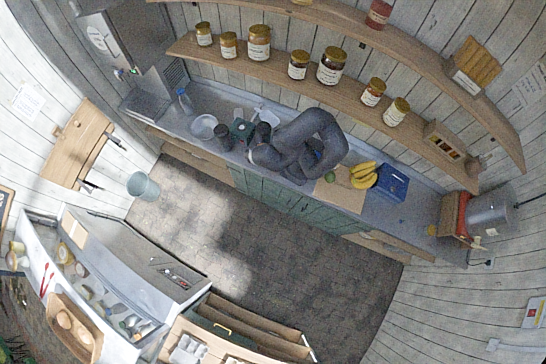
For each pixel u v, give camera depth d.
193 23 0.817
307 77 0.747
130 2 0.545
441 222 0.971
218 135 0.948
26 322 1.083
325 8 0.455
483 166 0.560
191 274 1.482
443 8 0.293
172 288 1.011
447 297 0.929
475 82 0.335
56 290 0.520
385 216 1.021
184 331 0.826
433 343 0.769
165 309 0.845
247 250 1.787
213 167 1.908
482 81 0.318
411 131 0.683
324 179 1.086
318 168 0.735
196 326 0.841
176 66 1.090
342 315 1.578
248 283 1.689
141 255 1.225
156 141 1.862
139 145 1.672
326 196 1.056
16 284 1.296
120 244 1.147
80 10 0.544
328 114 0.625
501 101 0.359
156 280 0.987
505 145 0.337
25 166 0.628
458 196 0.904
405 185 0.989
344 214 1.057
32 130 0.618
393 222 1.009
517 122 0.340
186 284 1.193
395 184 0.990
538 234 0.317
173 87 1.169
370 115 0.697
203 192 1.953
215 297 1.533
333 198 1.052
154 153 1.945
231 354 0.793
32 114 0.583
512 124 0.369
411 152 0.942
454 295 0.871
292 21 0.643
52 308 0.443
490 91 0.376
